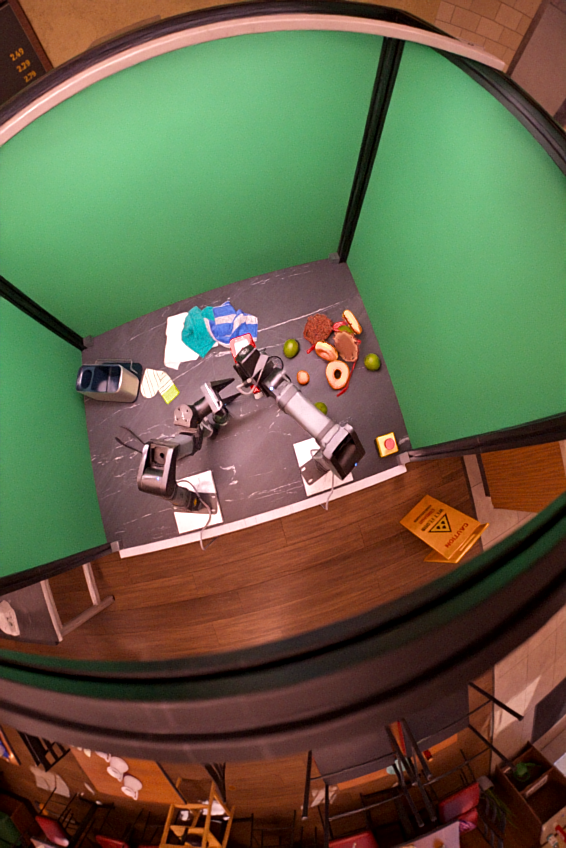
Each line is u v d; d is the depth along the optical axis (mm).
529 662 1593
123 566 1802
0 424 608
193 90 415
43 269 698
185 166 617
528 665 1587
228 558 1823
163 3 411
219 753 79
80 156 444
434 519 1637
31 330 810
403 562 1809
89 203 587
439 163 470
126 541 1035
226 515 1056
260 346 1159
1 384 633
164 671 109
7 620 1003
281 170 727
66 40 377
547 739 1332
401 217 708
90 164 481
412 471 1908
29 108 147
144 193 647
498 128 278
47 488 772
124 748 77
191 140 547
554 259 305
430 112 404
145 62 303
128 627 1724
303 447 1081
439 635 88
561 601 87
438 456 830
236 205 815
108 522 1046
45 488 762
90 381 1059
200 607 1765
